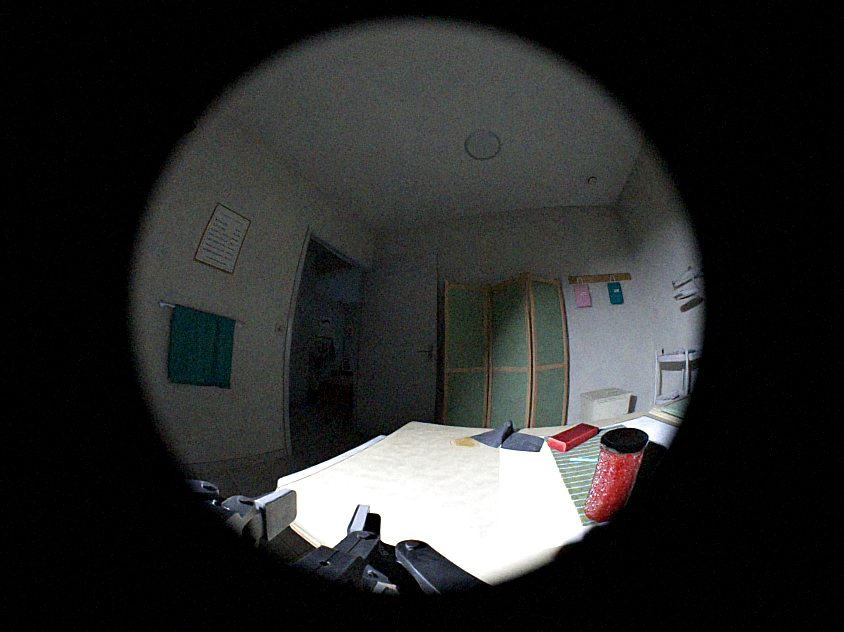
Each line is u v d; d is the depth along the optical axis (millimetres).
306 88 709
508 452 436
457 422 1538
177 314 588
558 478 253
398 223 2467
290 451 1189
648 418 302
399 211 2231
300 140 1155
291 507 59
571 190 1515
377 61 612
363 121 1089
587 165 1141
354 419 2118
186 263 679
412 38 456
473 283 2040
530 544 110
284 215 1413
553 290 1547
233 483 560
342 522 181
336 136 1194
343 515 199
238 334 1035
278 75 526
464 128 1141
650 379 980
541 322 1446
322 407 2110
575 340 1486
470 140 1242
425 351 1821
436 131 1195
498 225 2068
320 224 1821
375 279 2407
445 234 2316
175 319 574
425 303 2012
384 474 358
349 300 7724
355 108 965
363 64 622
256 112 746
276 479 803
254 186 1094
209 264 833
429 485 319
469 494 275
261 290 1238
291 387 2511
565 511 150
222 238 907
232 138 775
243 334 1072
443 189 1854
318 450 1403
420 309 2023
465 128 1140
